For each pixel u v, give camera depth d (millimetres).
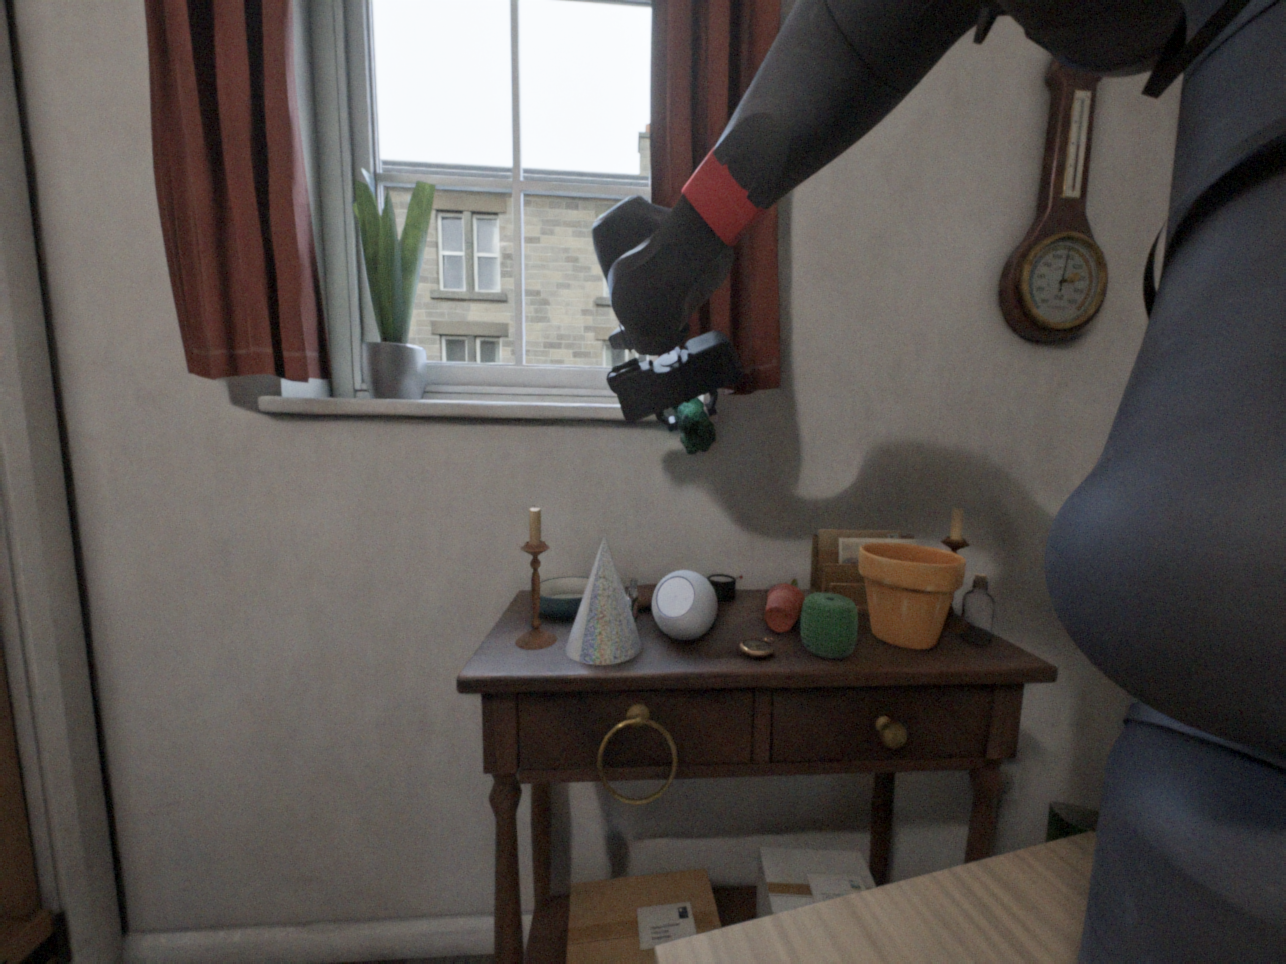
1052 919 377
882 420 944
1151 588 141
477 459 898
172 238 751
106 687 899
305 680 924
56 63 778
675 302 482
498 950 646
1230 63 176
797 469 943
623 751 619
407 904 993
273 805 948
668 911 836
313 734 937
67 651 844
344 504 890
